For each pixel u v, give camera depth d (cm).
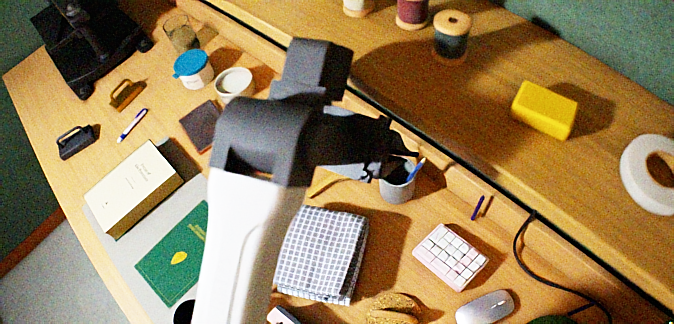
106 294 171.8
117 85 105.2
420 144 82.0
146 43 119.5
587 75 40.0
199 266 81.8
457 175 79.0
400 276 77.7
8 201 161.5
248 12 50.3
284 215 31.5
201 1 120.9
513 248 76.5
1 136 142.9
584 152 35.3
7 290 175.8
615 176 33.6
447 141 38.6
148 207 89.2
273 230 30.7
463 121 38.3
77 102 113.2
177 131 101.7
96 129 105.9
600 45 39.7
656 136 33.5
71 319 165.7
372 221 84.2
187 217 88.1
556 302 71.0
